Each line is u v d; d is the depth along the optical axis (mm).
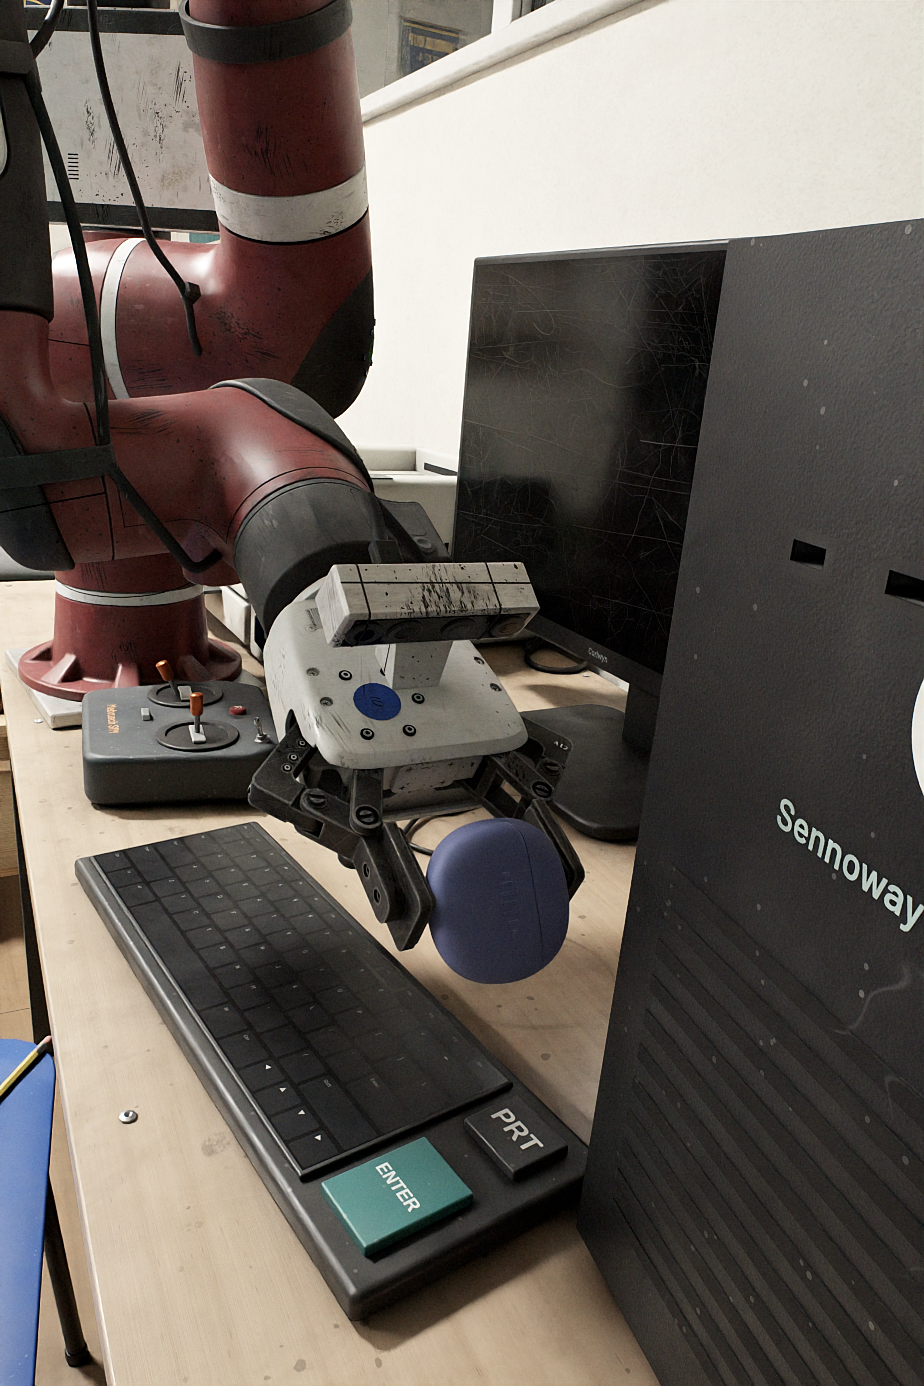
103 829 687
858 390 228
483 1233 378
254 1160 410
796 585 252
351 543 469
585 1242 384
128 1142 424
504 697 449
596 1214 374
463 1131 426
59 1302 1021
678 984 313
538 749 459
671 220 977
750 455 268
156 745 727
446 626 406
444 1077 452
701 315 671
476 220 1333
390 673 423
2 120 464
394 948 580
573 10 1061
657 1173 329
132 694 823
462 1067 459
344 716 408
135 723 764
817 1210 252
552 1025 524
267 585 473
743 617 274
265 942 542
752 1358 280
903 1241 224
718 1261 296
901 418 216
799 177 826
